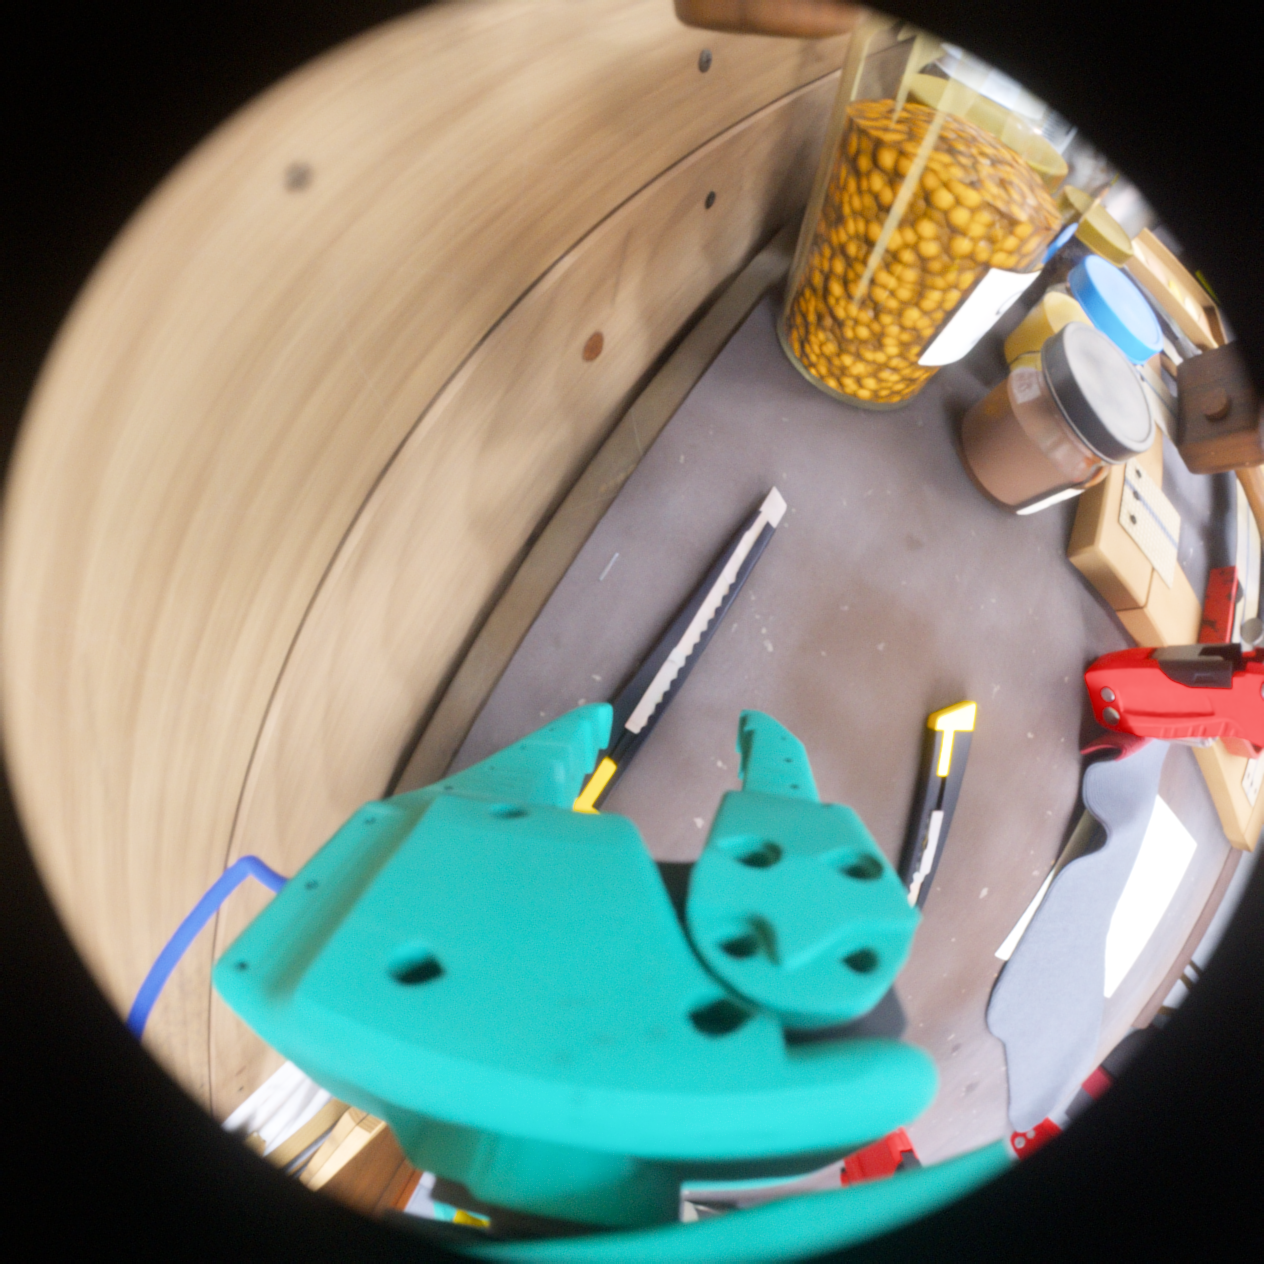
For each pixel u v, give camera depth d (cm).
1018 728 14.7
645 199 9.4
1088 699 14.4
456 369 9.1
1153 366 12.9
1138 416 8.0
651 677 15.2
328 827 14.0
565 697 16.1
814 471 16.0
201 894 7.5
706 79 6.5
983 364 15.9
